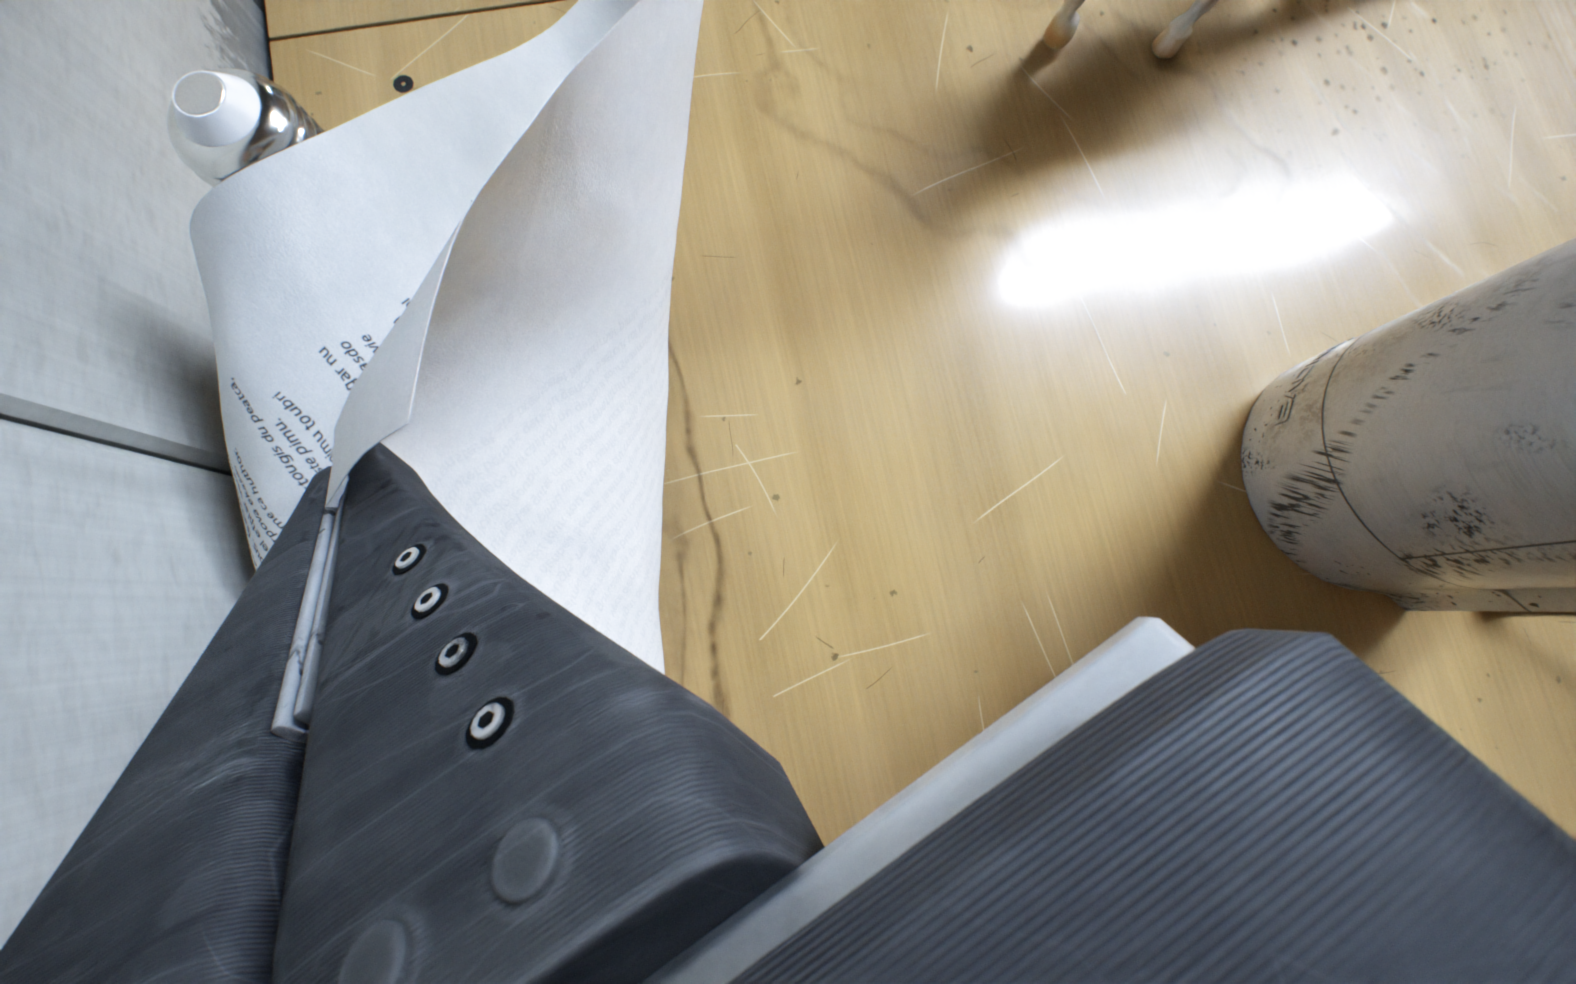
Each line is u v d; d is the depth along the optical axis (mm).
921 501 235
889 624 228
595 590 167
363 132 150
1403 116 270
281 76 248
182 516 173
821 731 222
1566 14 282
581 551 163
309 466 157
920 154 256
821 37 262
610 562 172
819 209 251
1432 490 177
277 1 253
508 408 138
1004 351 246
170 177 193
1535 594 192
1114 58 267
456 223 175
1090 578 234
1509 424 155
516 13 257
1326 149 266
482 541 138
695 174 250
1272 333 252
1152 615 233
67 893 51
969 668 227
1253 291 254
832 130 256
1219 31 272
